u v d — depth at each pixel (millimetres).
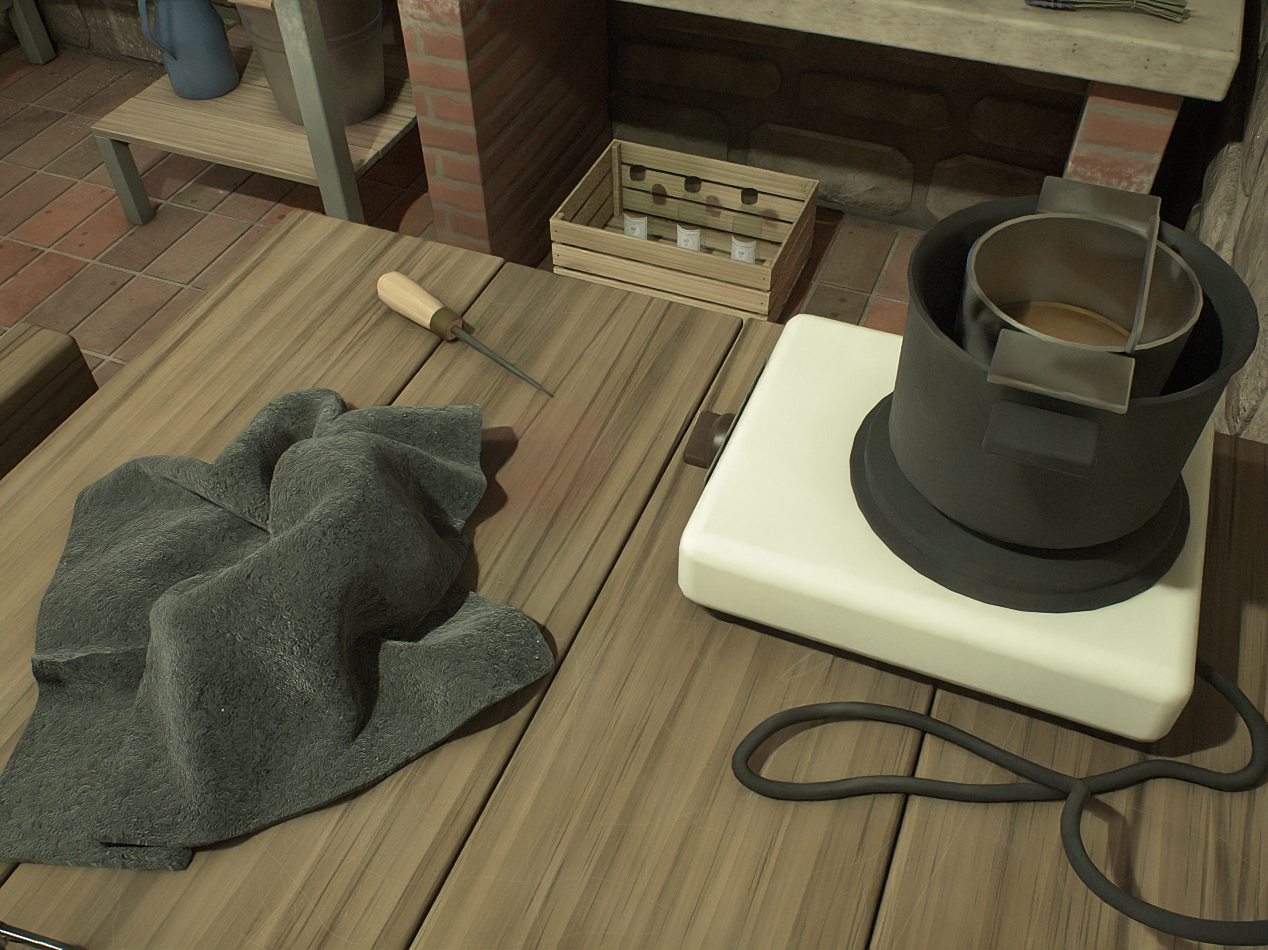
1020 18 1375
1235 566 587
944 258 503
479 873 476
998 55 1406
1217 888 470
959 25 1399
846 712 520
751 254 2137
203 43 2190
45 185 2455
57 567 584
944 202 2248
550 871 477
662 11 2196
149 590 558
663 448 649
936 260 496
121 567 566
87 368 744
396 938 458
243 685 505
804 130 2266
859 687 538
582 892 470
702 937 457
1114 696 480
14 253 2283
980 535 504
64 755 511
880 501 523
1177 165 2041
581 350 709
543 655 542
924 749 516
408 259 775
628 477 633
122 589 556
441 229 2033
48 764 508
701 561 524
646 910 465
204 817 479
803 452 558
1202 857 480
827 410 579
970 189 2205
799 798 495
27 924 463
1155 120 1438
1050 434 416
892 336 620
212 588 497
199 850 484
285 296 747
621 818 493
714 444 587
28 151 2551
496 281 758
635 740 519
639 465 640
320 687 507
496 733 523
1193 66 1331
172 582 567
